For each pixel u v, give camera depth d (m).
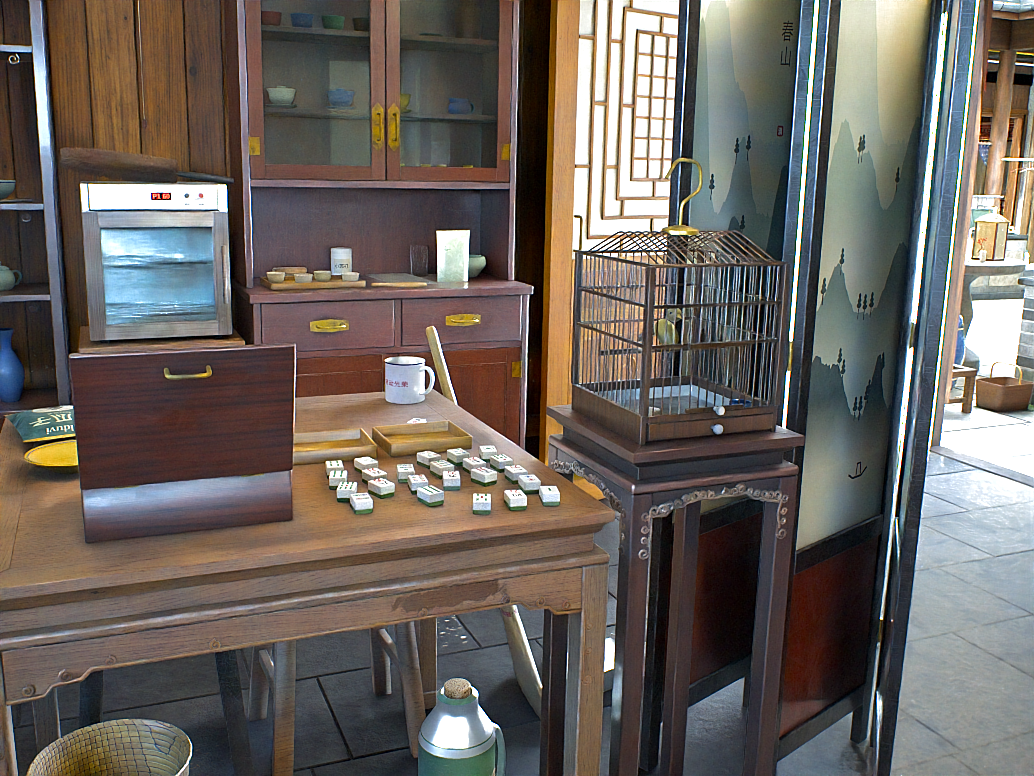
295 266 3.428
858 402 1.969
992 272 6.089
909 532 1.731
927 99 1.934
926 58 1.920
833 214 1.787
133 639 1.232
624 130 3.569
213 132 3.279
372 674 2.397
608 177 3.561
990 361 6.872
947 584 3.115
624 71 3.518
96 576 1.194
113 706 2.323
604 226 3.592
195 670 2.498
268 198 3.347
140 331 2.906
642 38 3.543
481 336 3.305
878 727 2.025
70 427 1.732
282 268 3.317
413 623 2.125
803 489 1.881
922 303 1.991
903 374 2.062
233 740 2.018
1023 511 3.805
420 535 1.349
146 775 1.784
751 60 1.952
